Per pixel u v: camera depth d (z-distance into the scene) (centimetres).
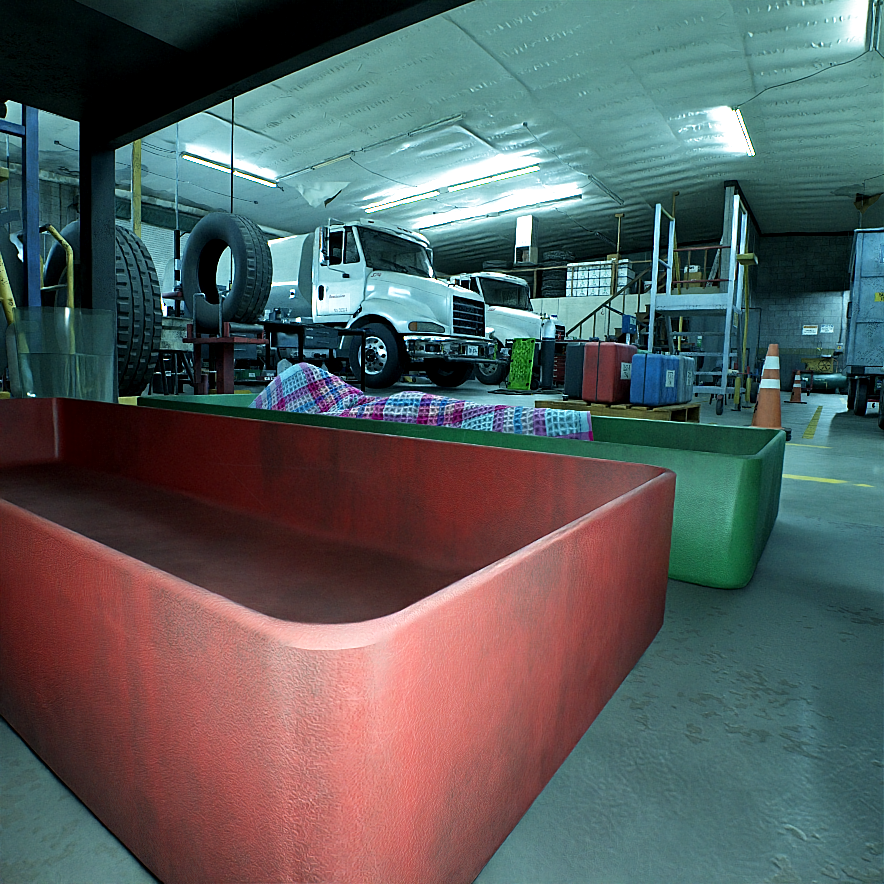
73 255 306.8
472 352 939.9
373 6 52.8
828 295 1735.5
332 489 29.6
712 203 1544.2
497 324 1384.2
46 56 67.2
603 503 21.4
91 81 73.9
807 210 1533.9
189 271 365.1
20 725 12.5
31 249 233.4
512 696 10.0
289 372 56.8
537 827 11.3
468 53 829.5
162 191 1369.3
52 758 11.5
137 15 59.2
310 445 30.3
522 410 46.7
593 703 13.9
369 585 23.2
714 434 39.0
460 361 895.1
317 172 1282.8
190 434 36.7
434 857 8.3
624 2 712.2
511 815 10.5
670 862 10.5
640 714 15.4
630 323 491.1
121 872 9.8
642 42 800.0
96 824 10.9
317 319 996.5
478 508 24.6
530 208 1557.6
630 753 13.7
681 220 1707.7
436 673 7.8
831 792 12.3
